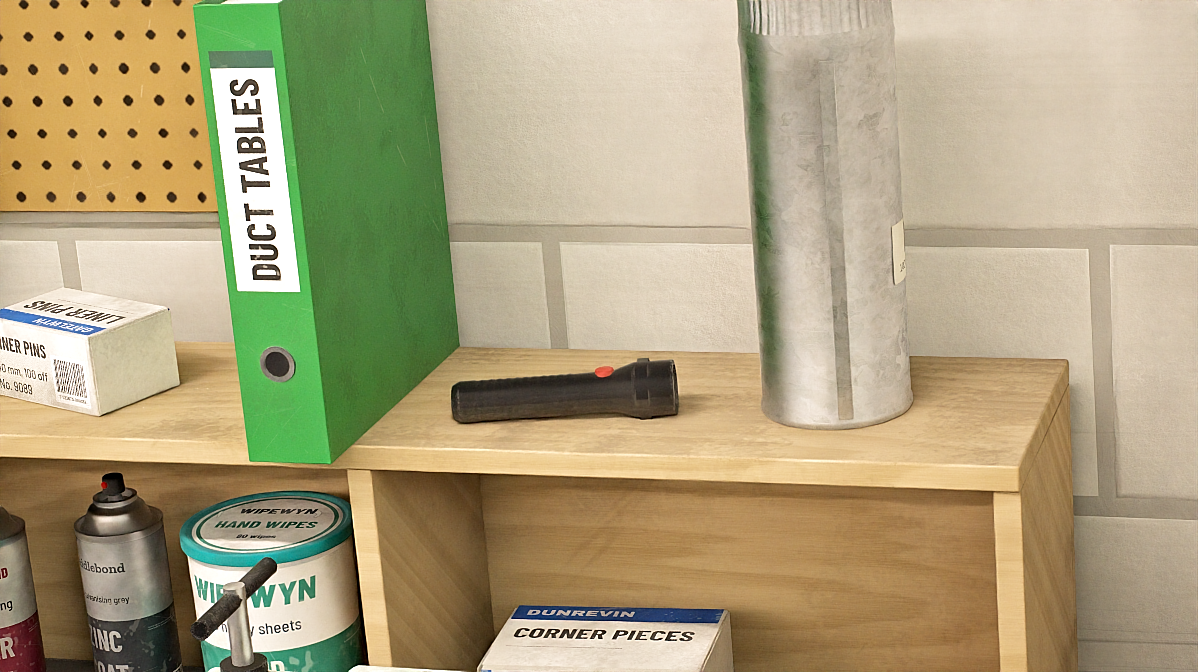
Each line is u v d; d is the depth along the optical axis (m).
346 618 2.038
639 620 2.018
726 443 1.832
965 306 1.977
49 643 2.261
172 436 1.935
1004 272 1.961
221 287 2.152
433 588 2.008
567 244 2.054
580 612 2.041
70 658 2.259
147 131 2.110
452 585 2.045
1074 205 1.931
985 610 2.006
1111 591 2.011
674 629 1.998
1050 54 1.903
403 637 1.955
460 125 2.050
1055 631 1.904
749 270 2.018
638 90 2.000
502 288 2.082
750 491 2.033
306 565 2.000
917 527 2.002
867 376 1.832
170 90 2.093
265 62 1.776
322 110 1.830
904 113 1.946
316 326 1.826
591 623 2.020
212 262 2.148
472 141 2.051
